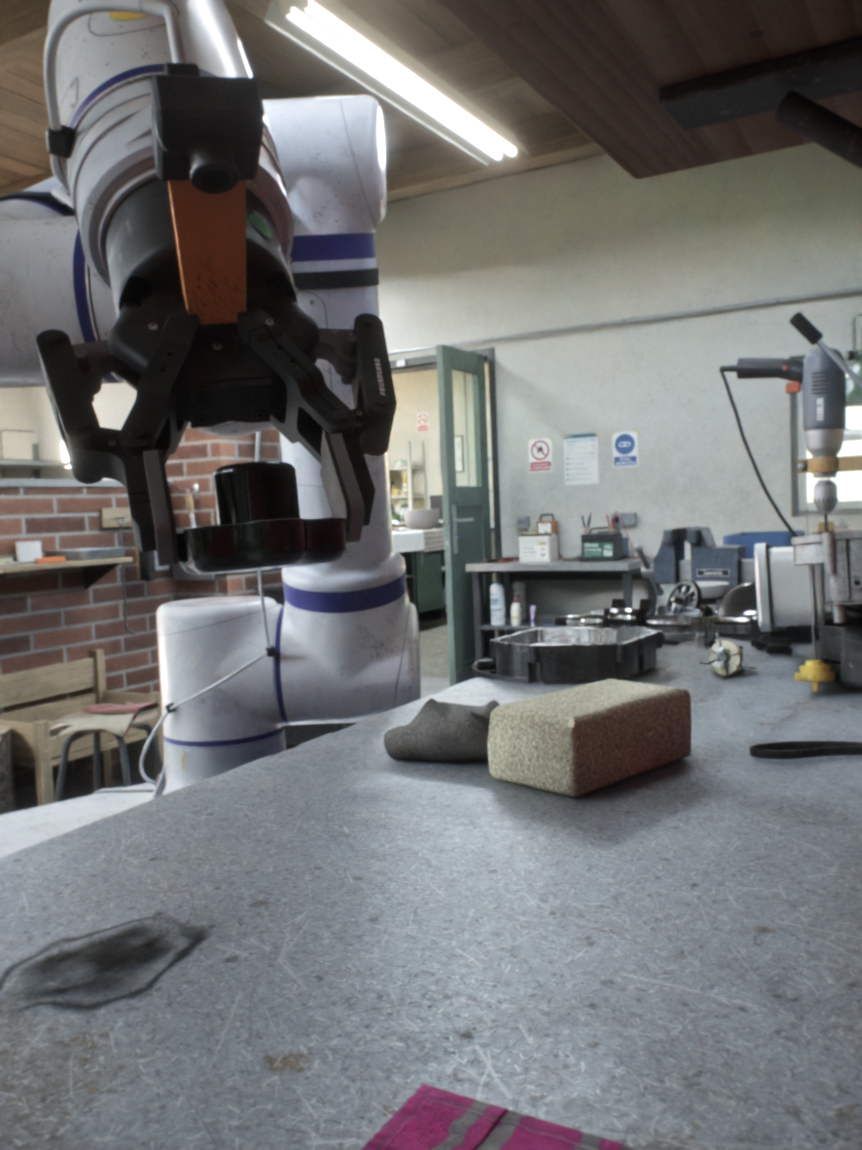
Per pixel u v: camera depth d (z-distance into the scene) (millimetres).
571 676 1182
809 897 526
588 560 5314
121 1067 391
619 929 498
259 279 399
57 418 361
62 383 354
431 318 6145
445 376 5503
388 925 513
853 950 463
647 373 5492
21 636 3700
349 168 1029
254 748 1234
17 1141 346
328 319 1081
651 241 5423
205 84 325
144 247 382
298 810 720
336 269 1068
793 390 1763
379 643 1206
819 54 237
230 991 449
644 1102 353
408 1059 387
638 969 455
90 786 3874
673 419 5440
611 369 5593
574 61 241
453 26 3986
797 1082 362
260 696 1215
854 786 723
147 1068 389
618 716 748
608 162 5508
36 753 3358
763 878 555
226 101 325
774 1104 350
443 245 6063
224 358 378
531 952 476
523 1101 357
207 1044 405
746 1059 379
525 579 5920
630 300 5507
